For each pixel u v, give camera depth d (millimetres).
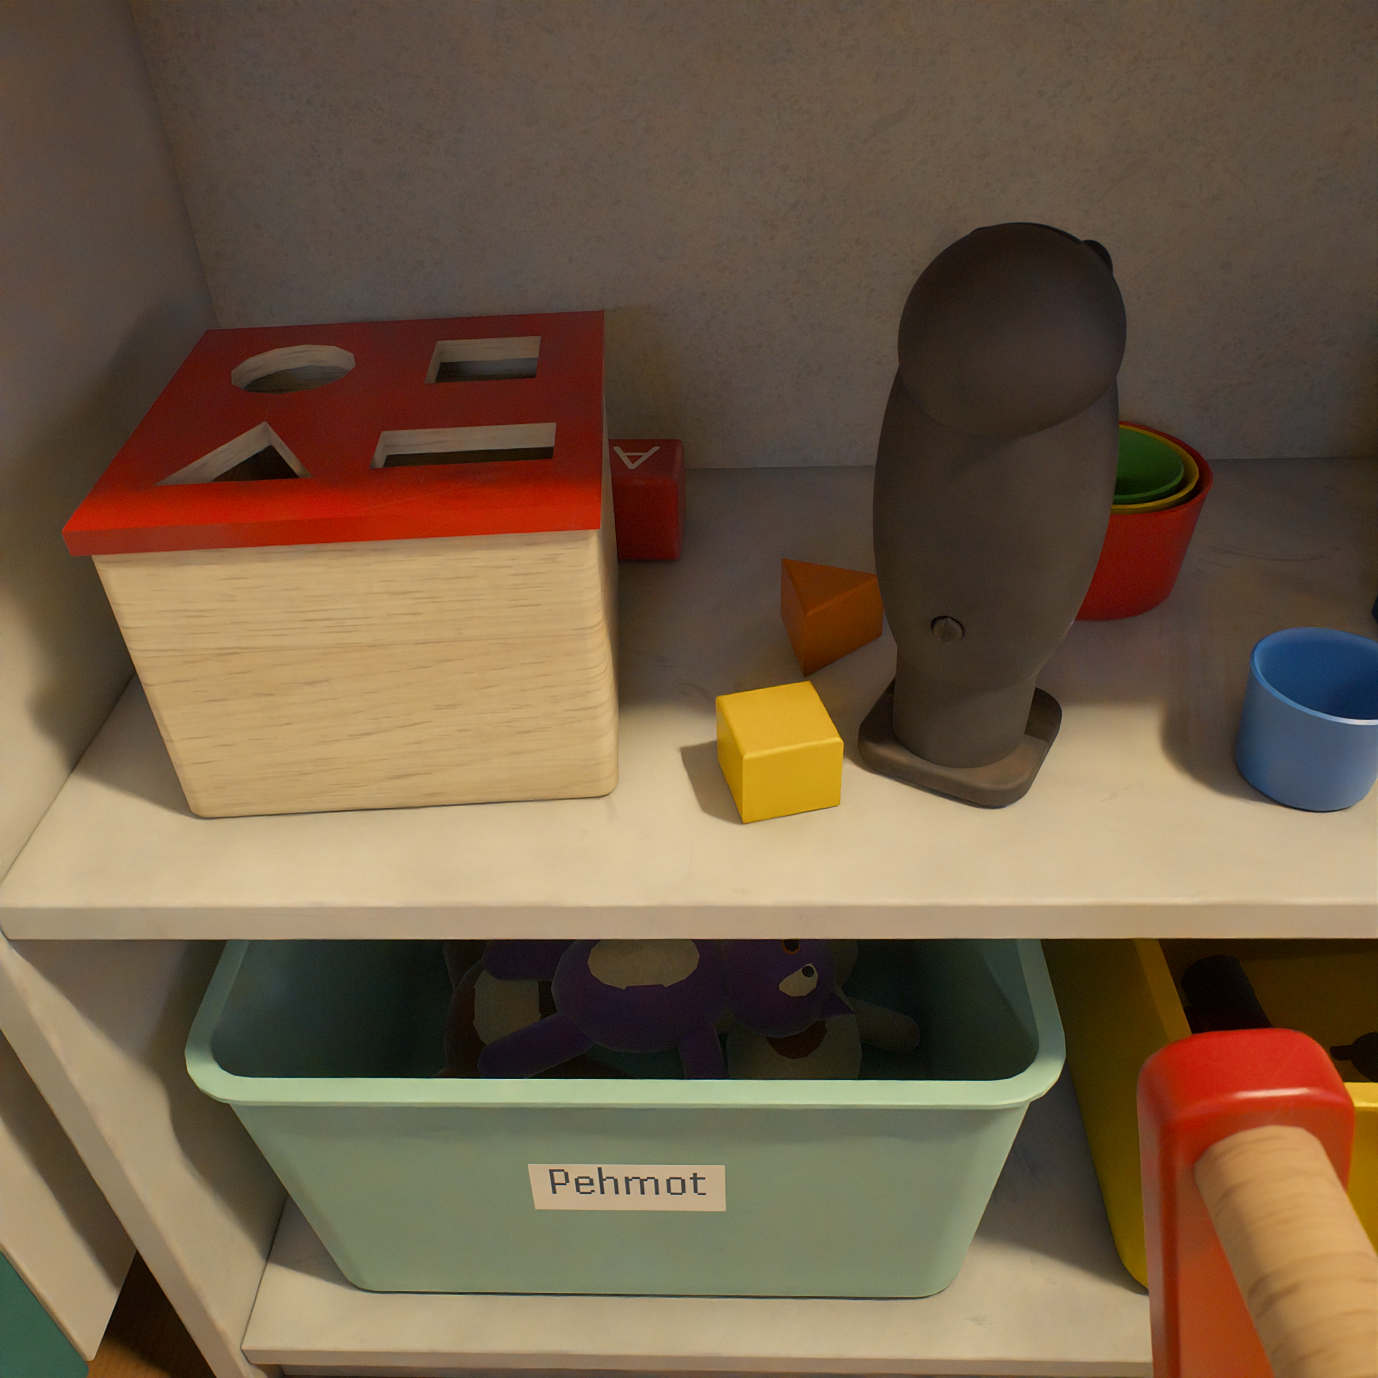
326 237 528
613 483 499
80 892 380
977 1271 581
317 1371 617
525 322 444
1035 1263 583
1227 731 422
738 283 536
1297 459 576
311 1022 572
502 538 342
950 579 350
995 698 382
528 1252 545
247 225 526
